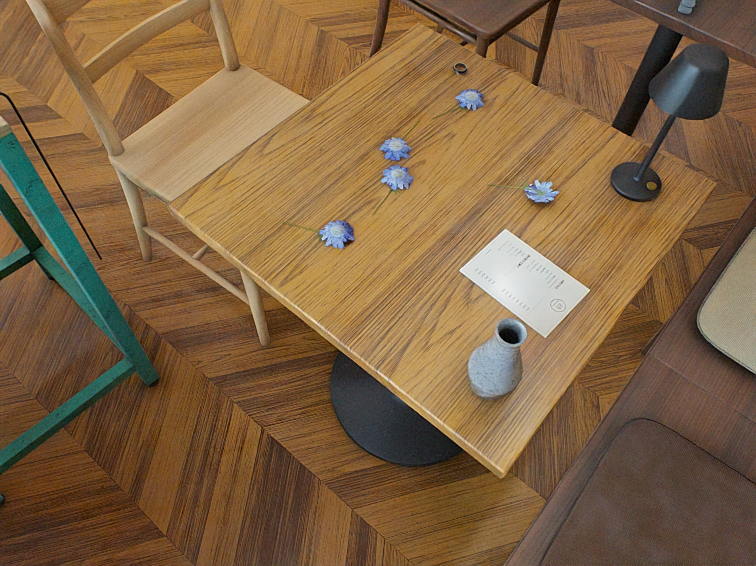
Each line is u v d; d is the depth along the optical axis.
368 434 1.469
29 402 1.497
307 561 1.331
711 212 1.909
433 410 0.766
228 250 0.884
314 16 2.359
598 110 2.138
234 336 1.614
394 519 1.385
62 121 2.007
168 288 1.684
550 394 0.784
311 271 0.870
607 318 0.848
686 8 1.226
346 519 1.380
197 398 1.519
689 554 0.926
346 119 1.037
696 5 1.253
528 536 0.967
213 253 1.752
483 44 1.682
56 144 1.952
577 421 1.526
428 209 0.939
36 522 1.352
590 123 1.055
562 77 2.225
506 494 1.424
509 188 0.969
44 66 2.144
